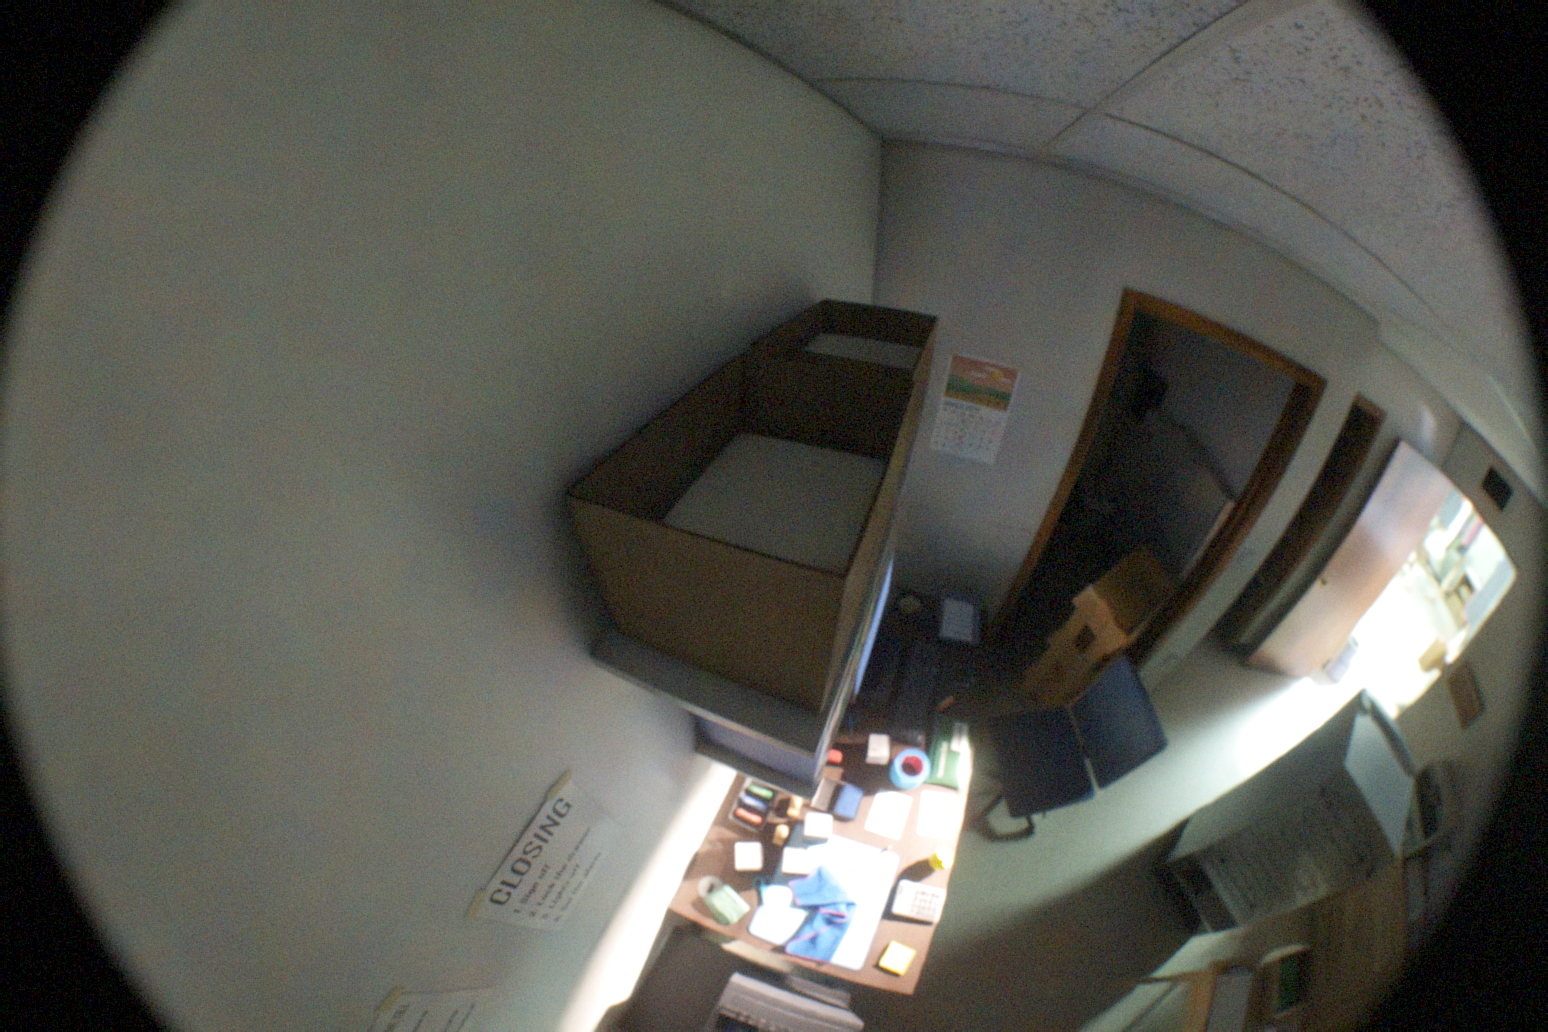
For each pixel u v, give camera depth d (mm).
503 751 357
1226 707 1842
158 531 81
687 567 346
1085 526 3175
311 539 173
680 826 919
